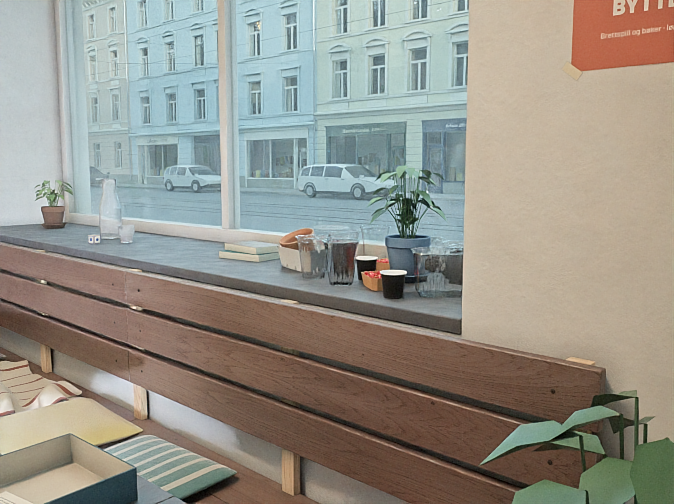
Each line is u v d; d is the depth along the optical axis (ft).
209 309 5.790
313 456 5.029
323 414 5.195
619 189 3.473
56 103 11.445
